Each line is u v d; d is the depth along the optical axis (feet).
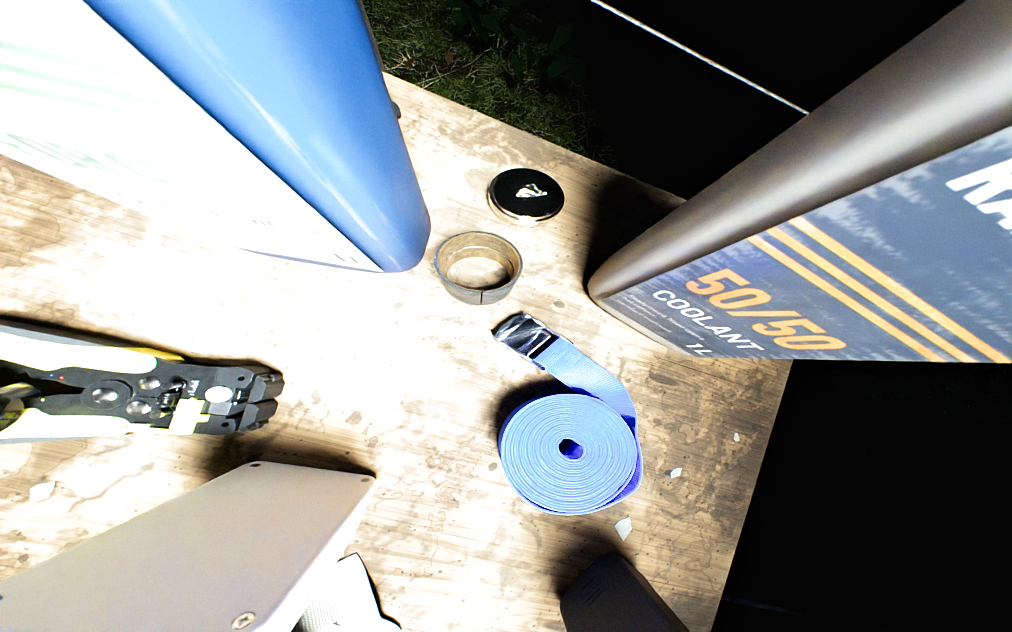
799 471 1.878
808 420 1.978
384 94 0.241
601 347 0.563
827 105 0.202
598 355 0.560
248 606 0.216
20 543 0.374
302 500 0.354
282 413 0.448
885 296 0.220
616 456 0.422
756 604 1.415
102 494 0.396
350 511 0.354
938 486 2.289
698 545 0.547
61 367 0.370
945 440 2.248
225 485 0.352
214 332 0.446
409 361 0.493
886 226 0.176
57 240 0.424
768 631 1.952
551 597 0.486
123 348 0.392
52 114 0.170
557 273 0.567
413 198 0.371
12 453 0.384
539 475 0.397
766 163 0.216
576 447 0.456
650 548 0.529
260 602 0.221
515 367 0.526
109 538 0.248
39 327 0.396
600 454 0.420
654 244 0.341
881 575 2.317
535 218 0.534
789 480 1.901
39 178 0.430
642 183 0.633
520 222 0.540
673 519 0.544
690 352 0.522
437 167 0.549
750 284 0.282
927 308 0.212
